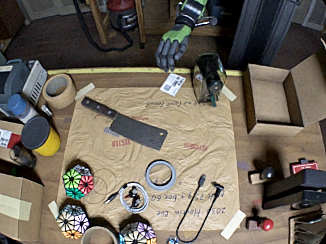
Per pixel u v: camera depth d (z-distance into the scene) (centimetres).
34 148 46.7
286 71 56.8
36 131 48.7
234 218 45.1
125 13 176.4
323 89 43.2
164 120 57.9
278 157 51.3
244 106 58.9
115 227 45.6
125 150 54.4
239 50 113.9
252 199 46.9
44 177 51.5
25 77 55.0
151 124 57.5
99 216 46.8
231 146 53.5
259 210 45.5
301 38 195.1
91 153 54.3
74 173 44.8
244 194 47.6
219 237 43.4
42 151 50.3
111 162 53.0
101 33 183.3
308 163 48.0
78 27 213.1
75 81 66.0
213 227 44.5
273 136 54.1
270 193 43.5
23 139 47.8
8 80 49.2
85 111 60.4
